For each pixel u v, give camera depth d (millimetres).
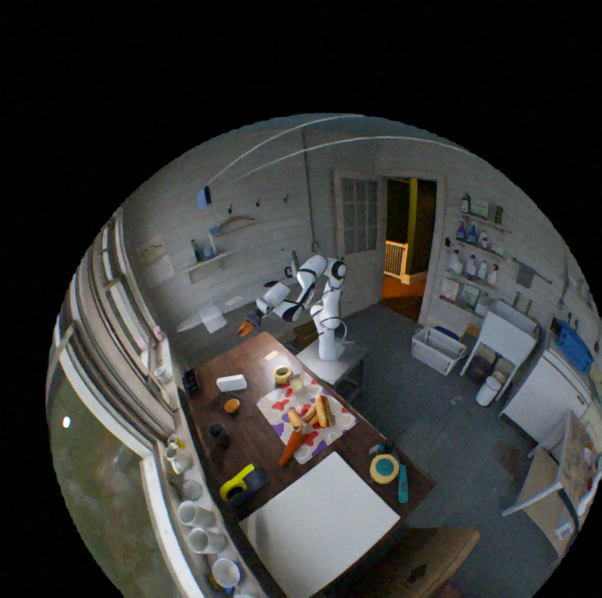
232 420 1037
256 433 980
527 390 1331
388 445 836
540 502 956
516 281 1357
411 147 1030
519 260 1234
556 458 1213
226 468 867
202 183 924
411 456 1608
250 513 739
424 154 1035
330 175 1517
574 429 793
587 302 551
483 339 1669
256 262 1814
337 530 675
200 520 489
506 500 1239
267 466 869
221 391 1178
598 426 590
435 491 1402
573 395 897
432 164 1118
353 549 627
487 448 1562
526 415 1423
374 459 805
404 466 782
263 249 1766
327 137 1032
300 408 1059
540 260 994
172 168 471
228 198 1201
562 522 675
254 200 1356
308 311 2637
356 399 2021
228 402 1077
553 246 667
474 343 2174
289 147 1023
